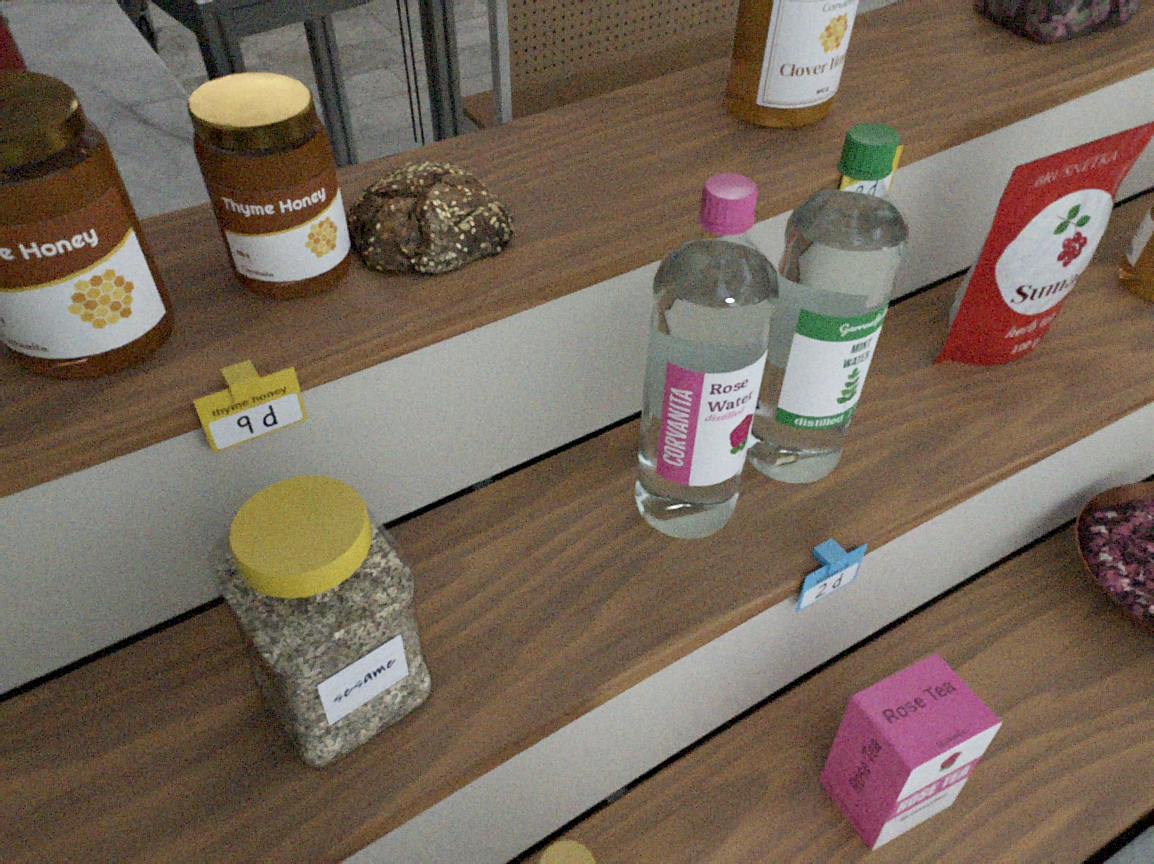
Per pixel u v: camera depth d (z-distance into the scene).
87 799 0.592
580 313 0.712
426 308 0.642
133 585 0.642
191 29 1.315
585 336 0.731
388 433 0.680
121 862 0.567
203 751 0.611
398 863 0.636
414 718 0.625
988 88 0.865
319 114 2.642
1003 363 0.876
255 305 0.642
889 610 0.870
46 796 0.594
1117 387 0.856
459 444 0.729
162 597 0.662
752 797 0.775
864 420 0.825
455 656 0.657
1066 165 0.760
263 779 0.598
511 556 0.718
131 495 0.596
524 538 0.730
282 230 0.605
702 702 0.763
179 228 0.705
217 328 0.624
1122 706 0.841
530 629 0.672
